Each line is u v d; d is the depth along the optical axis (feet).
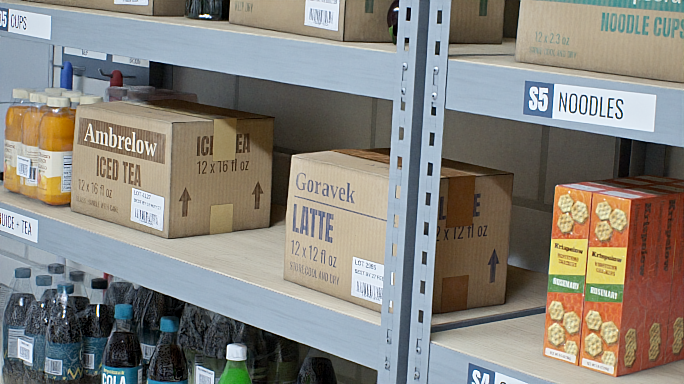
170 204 8.178
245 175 8.505
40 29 8.593
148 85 10.274
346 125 9.037
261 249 8.077
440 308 6.861
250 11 7.645
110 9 8.437
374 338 6.635
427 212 6.323
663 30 5.598
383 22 6.954
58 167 8.911
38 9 8.597
